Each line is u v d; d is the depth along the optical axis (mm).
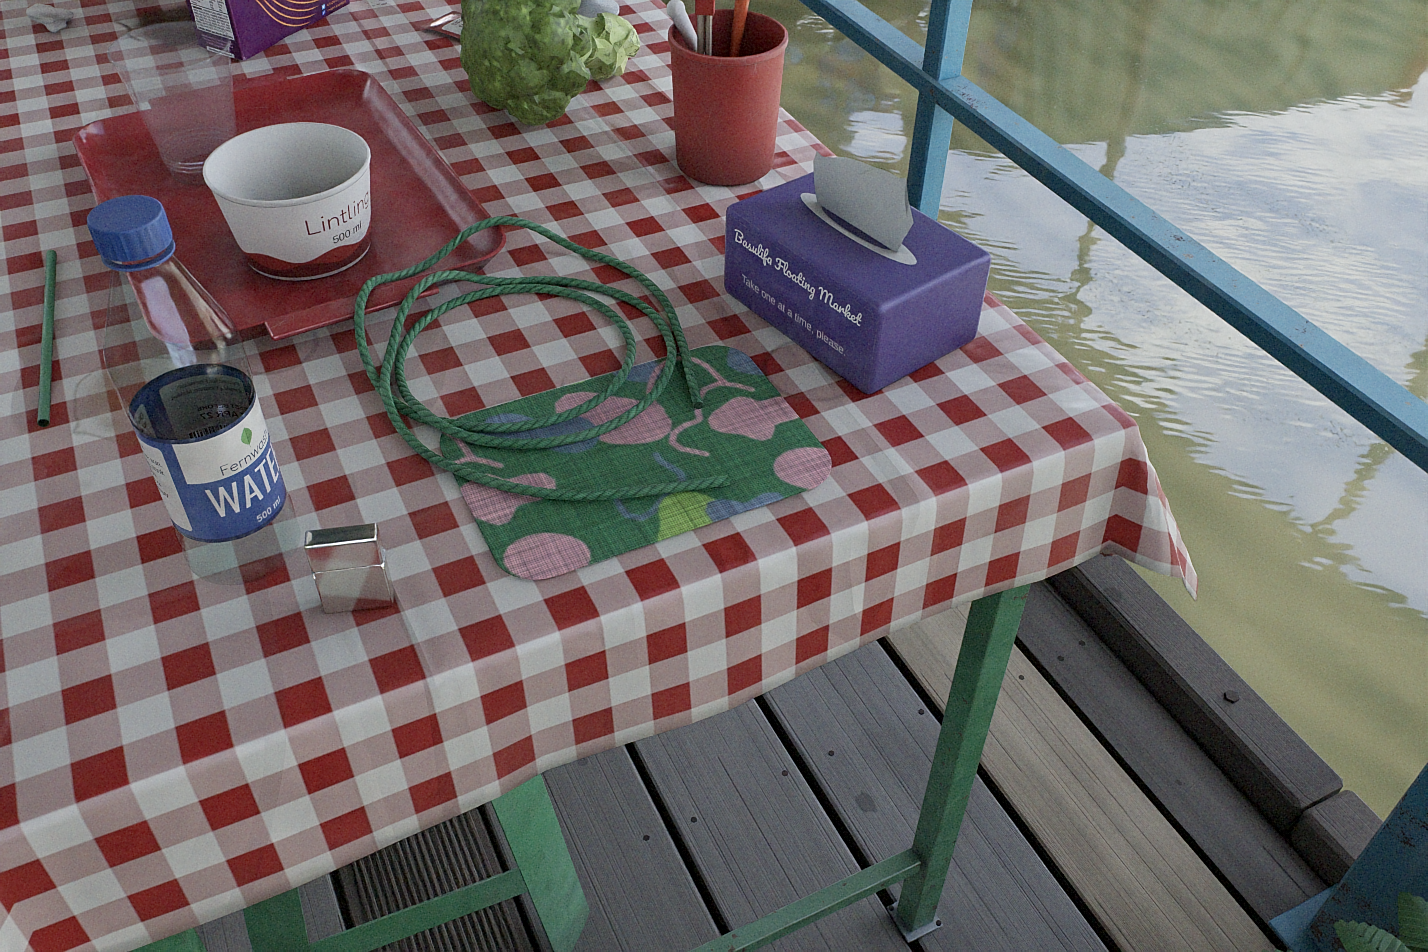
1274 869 1386
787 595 742
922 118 1696
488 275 926
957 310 832
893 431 802
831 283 801
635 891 1353
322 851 681
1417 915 1097
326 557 648
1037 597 1679
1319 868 1387
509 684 677
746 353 861
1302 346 1218
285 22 1207
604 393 811
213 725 624
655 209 1000
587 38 1043
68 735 619
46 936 627
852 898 1197
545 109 1065
